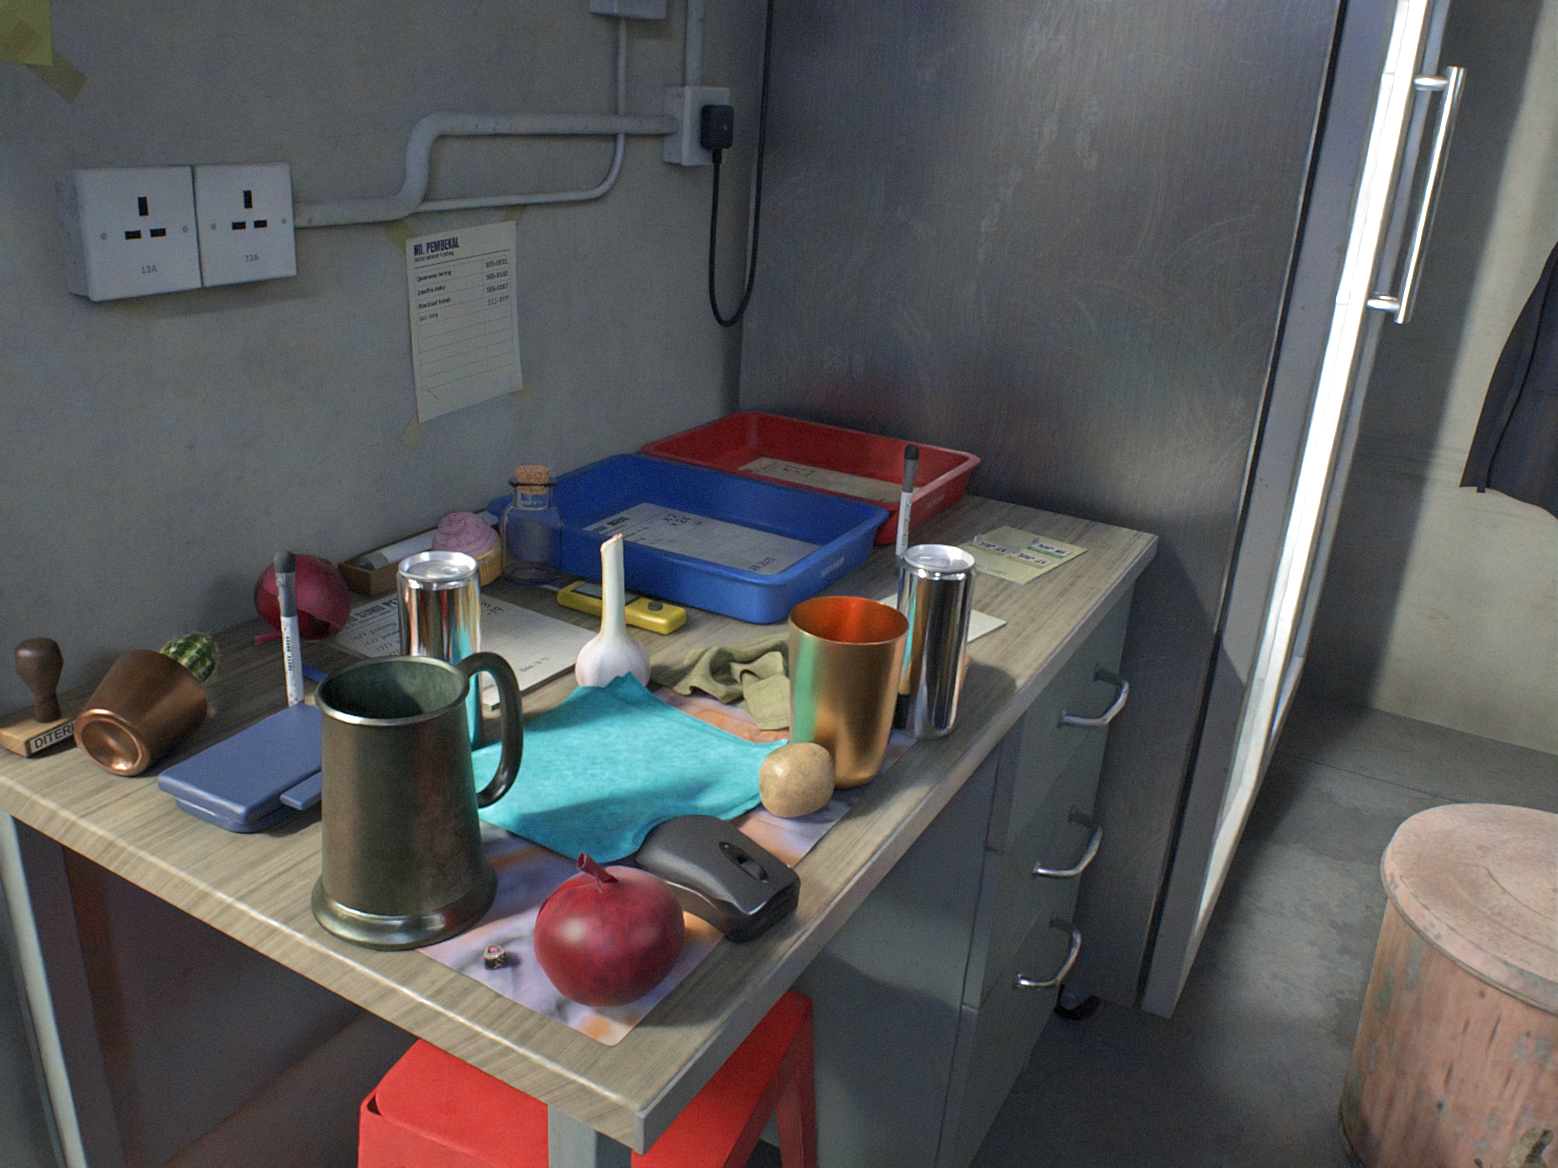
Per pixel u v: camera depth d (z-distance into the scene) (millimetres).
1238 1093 1632
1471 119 2339
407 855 644
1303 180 1237
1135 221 1326
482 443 1260
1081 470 1436
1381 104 1648
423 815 641
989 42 1345
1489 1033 1307
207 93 899
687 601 1104
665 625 1045
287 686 855
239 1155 1180
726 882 682
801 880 737
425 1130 932
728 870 688
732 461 1528
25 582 864
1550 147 2288
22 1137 958
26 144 792
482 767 816
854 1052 1294
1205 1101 1616
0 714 869
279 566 818
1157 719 1479
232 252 909
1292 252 1283
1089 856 1295
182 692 805
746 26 1502
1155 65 1270
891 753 883
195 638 865
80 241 817
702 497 1333
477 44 1123
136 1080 991
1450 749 2589
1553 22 2227
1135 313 1354
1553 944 1281
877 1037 1272
